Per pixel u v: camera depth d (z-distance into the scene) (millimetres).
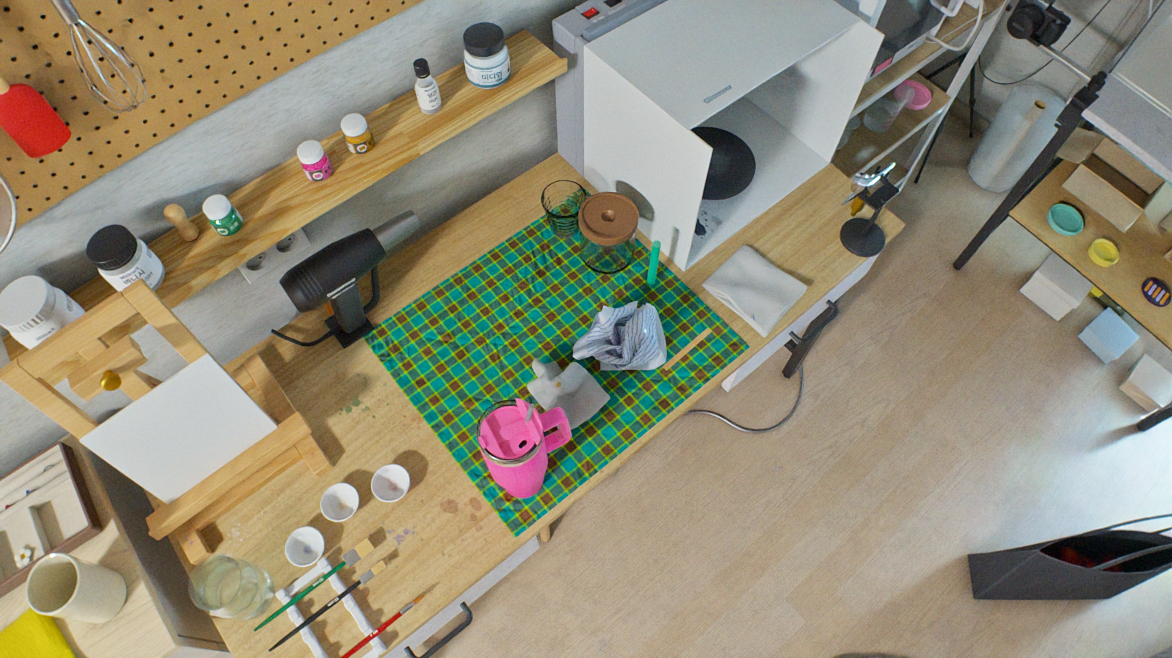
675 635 1686
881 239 1328
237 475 1024
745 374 1332
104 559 986
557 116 1333
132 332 904
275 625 1006
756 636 1685
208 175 951
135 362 819
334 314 1245
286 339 1207
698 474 1877
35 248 837
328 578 1030
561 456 1133
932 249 2225
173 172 908
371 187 1192
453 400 1177
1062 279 2035
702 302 1268
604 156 1279
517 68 1118
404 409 1170
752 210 1360
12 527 998
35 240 830
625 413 1168
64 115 735
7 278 836
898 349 2055
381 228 1121
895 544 1788
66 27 672
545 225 1345
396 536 1072
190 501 1009
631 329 1167
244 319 1205
